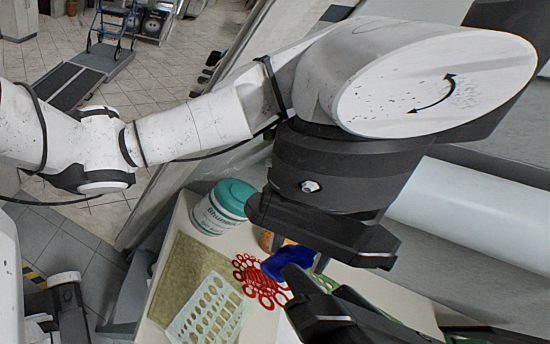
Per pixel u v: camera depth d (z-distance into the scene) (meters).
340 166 0.173
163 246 0.589
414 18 0.284
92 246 1.373
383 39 0.131
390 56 0.119
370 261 0.204
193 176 0.668
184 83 2.905
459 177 0.299
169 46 3.836
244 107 0.237
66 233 1.427
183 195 0.694
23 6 3.389
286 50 0.201
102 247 1.371
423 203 0.312
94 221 1.491
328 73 0.153
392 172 0.162
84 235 1.421
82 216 1.515
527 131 0.299
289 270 0.253
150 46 3.809
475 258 0.419
